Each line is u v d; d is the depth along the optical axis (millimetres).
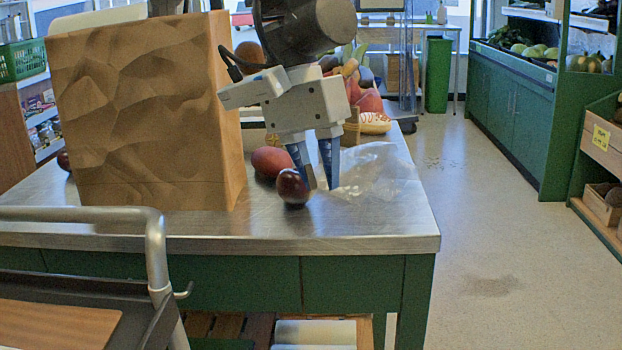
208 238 584
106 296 443
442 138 3488
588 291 1617
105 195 657
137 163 630
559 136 2203
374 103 1213
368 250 581
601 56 2431
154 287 412
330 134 455
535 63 2529
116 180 645
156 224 423
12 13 4207
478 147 3272
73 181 787
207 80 567
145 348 351
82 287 444
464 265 1872
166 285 418
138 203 658
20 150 2183
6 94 2034
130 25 535
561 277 1726
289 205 663
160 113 594
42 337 372
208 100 579
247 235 584
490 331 1477
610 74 2050
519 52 2921
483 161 3001
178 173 636
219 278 626
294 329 1206
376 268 606
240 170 723
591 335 1384
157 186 646
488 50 3182
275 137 875
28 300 430
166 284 418
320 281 619
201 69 561
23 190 756
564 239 2004
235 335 1312
